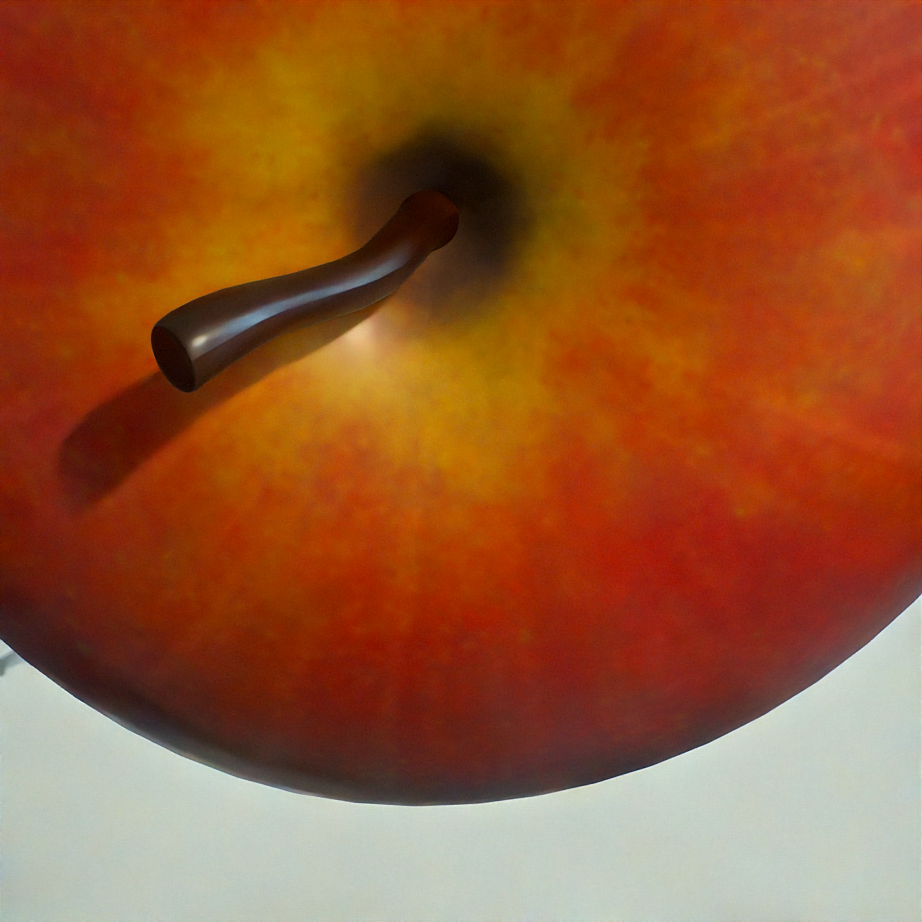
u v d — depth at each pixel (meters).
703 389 0.113
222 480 0.116
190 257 0.113
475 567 0.116
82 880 0.361
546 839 0.362
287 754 0.125
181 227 0.113
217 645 0.120
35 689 0.356
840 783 0.362
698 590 0.118
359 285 0.110
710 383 0.113
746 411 0.113
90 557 0.119
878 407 0.115
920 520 0.121
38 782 0.359
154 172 0.112
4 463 0.119
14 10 0.111
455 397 0.115
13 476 0.119
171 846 0.361
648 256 0.112
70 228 0.113
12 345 0.116
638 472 0.114
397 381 0.115
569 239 0.113
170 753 0.358
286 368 0.115
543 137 0.111
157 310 0.114
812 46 0.108
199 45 0.109
